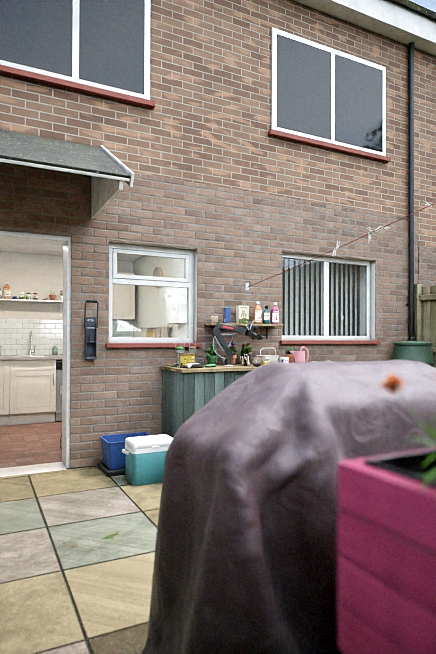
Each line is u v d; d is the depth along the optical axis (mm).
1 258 6788
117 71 4444
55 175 4211
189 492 1522
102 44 4383
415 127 6248
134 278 4612
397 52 6110
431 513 573
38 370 6463
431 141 6383
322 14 5568
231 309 4994
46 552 2589
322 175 5550
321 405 1375
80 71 4291
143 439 3889
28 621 1960
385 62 6014
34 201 4130
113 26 4430
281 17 5307
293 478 1329
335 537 1319
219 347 4929
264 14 5207
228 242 4987
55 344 7103
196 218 4821
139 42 4542
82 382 4301
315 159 5506
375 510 654
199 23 4853
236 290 5024
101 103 4398
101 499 3439
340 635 715
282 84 5278
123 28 4472
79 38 4290
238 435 1338
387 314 5996
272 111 5218
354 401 1440
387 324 5999
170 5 4713
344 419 1407
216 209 4924
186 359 4365
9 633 1880
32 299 6970
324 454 1316
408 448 1517
